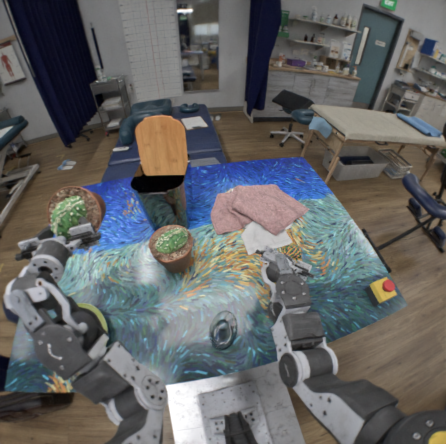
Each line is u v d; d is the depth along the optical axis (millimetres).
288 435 549
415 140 1729
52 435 741
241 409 609
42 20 1242
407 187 1163
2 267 1429
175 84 2963
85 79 2224
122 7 1961
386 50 2856
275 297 377
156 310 576
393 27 2515
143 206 637
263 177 983
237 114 3440
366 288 603
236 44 2637
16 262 1475
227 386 672
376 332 1181
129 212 828
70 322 219
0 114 2457
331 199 896
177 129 595
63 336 201
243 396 640
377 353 1089
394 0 2074
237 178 974
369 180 2299
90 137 2997
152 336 526
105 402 231
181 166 680
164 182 797
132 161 1643
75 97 2003
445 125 816
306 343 311
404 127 1872
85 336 240
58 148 2827
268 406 621
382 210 1959
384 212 1940
